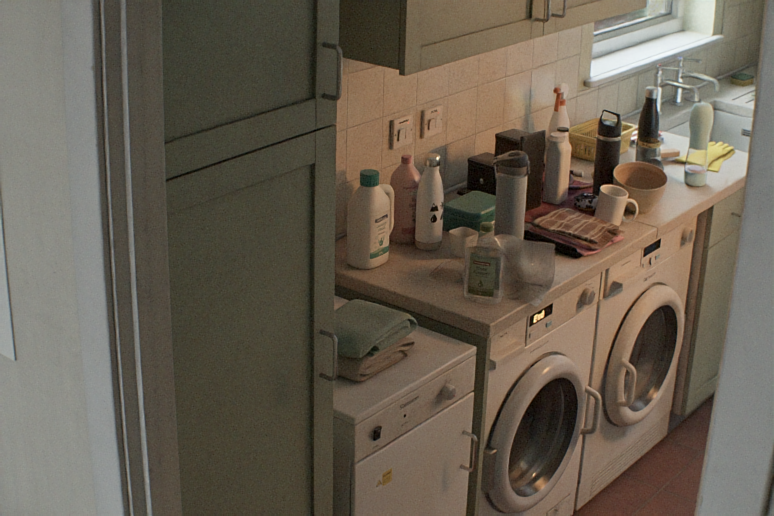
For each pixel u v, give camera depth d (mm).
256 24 2179
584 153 4199
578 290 3488
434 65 3115
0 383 2111
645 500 3998
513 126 4084
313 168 2401
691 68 5044
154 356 1920
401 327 2937
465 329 3105
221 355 2342
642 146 4053
